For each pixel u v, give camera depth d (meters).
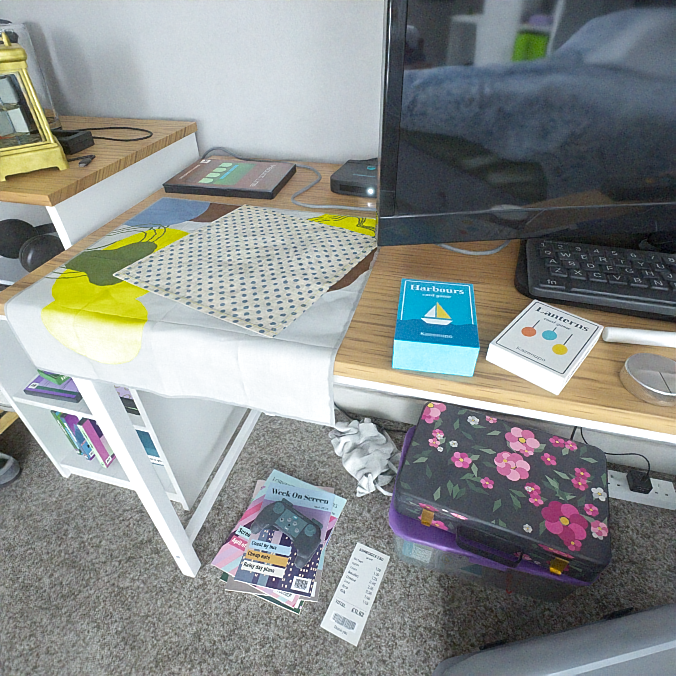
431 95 0.359
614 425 0.390
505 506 0.826
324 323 0.439
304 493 1.087
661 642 0.593
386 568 0.963
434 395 0.425
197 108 0.878
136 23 0.808
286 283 0.492
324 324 0.438
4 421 1.111
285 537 1.001
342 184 0.689
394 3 0.316
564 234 0.449
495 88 0.359
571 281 0.446
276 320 0.442
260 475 1.150
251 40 0.776
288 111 0.835
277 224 0.616
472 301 0.407
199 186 0.705
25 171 0.616
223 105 0.860
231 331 0.427
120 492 1.117
